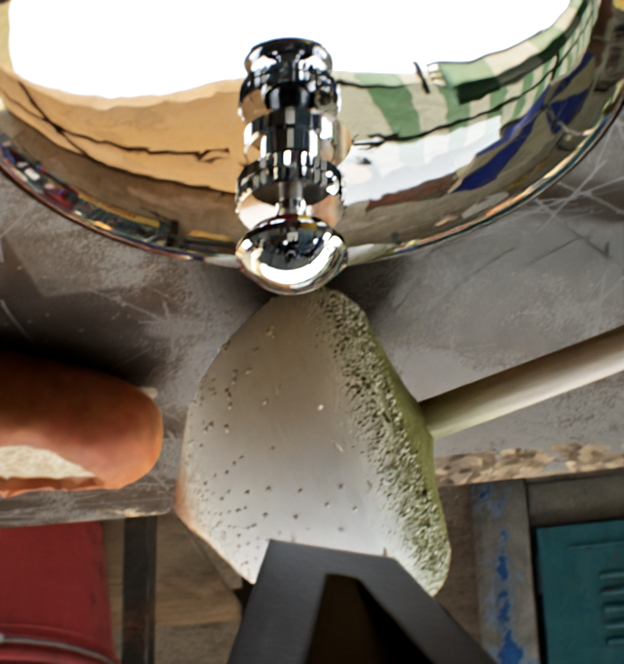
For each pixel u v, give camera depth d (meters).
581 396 0.409
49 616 1.953
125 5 0.199
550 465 0.443
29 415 0.371
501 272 0.358
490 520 2.581
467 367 0.395
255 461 0.323
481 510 2.592
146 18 0.200
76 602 1.987
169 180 0.227
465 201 0.236
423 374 0.397
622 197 0.335
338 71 0.207
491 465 0.442
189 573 2.278
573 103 0.221
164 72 0.207
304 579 0.125
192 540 2.182
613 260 0.355
